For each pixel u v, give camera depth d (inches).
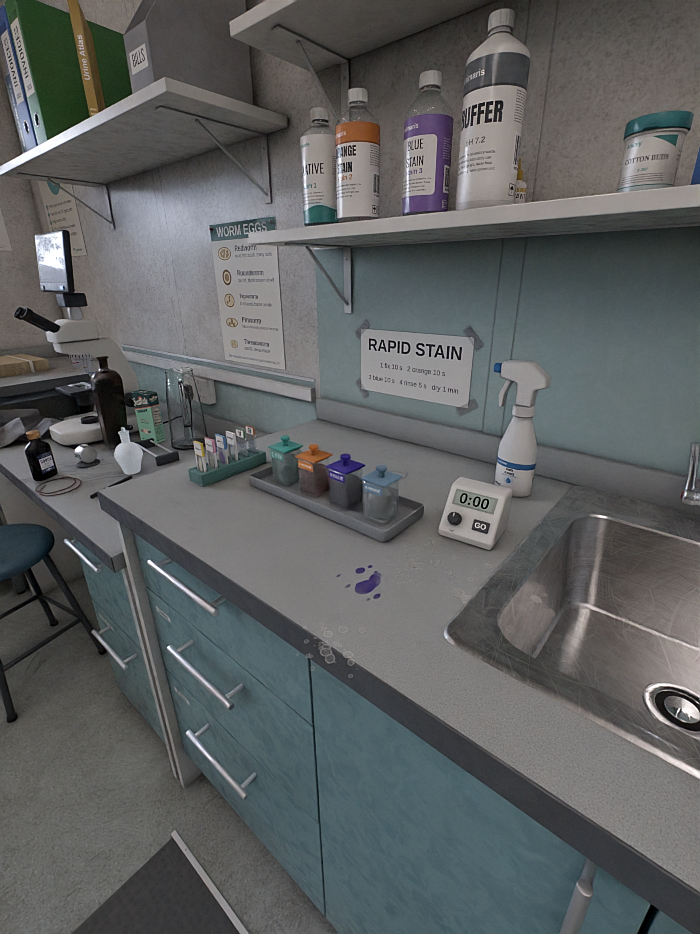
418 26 31.07
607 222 24.36
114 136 43.50
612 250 28.42
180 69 36.40
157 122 39.74
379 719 21.20
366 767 23.32
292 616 21.04
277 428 56.50
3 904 39.02
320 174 34.37
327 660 19.65
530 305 32.59
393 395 43.11
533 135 29.32
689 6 23.18
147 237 62.56
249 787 36.29
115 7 52.24
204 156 50.13
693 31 23.35
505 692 17.09
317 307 46.00
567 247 29.97
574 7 26.10
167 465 54.52
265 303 50.80
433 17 30.01
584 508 30.17
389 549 26.09
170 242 59.36
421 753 19.86
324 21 30.32
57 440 60.90
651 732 15.43
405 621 20.65
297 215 44.09
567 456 33.41
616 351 29.96
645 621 29.10
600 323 30.07
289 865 35.74
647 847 12.43
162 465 54.54
